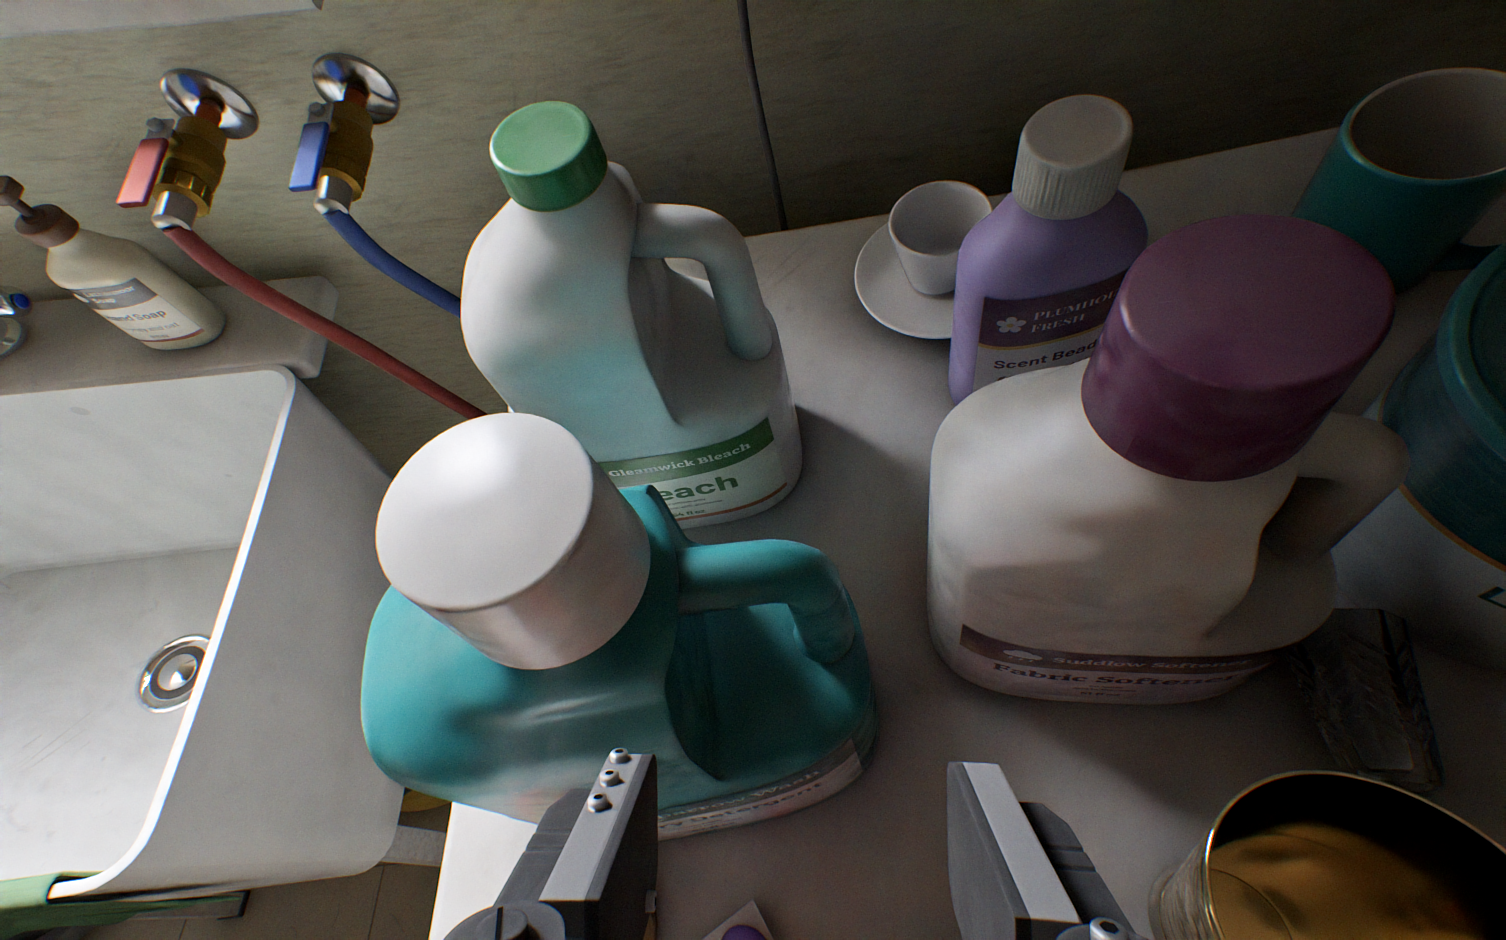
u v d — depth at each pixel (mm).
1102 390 273
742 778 352
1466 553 388
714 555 295
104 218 861
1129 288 253
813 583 301
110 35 704
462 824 492
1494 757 432
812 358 604
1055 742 459
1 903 634
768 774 358
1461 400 351
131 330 840
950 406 565
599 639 256
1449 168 533
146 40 705
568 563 222
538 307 378
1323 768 437
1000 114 770
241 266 914
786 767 359
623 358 388
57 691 1071
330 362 1058
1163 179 623
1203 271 251
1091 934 87
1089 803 444
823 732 362
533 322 382
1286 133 813
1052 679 425
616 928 106
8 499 1030
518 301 379
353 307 970
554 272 368
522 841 482
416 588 223
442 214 850
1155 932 414
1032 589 327
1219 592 310
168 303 817
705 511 528
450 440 244
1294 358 234
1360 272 242
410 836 994
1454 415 362
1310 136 617
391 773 308
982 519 322
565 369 392
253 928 1467
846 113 760
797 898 445
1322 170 514
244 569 737
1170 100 772
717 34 693
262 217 855
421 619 305
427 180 814
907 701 480
